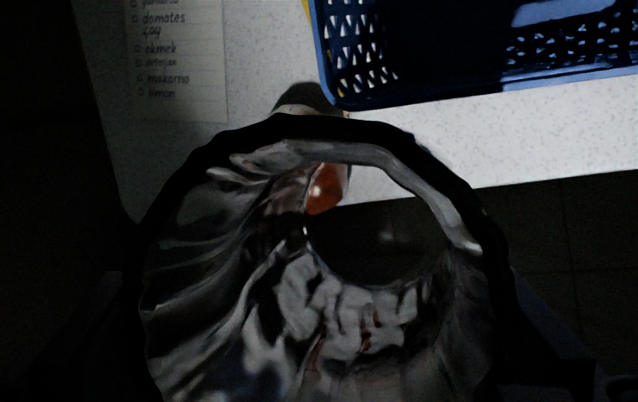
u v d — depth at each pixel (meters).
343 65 0.382
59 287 1.074
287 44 0.492
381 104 0.347
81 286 1.115
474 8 0.416
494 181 0.442
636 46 0.378
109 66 0.581
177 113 0.555
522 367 0.098
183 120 0.554
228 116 0.532
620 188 1.091
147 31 0.550
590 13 0.386
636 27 0.376
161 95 0.559
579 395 0.090
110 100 0.589
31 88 1.067
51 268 1.064
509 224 1.194
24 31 1.067
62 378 0.089
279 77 0.502
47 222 1.067
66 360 0.090
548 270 1.180
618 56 0.354
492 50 0.417
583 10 0.387
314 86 0.489
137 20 0.552
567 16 0.392
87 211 1.144
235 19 0.508
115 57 0.575
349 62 0.388
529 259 1.192
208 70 0.530
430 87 0.380
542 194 1.154
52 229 1.074
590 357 0.089
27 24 1.074
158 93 0.560
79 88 1.157
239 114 0.527
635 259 1.106
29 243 1.033
